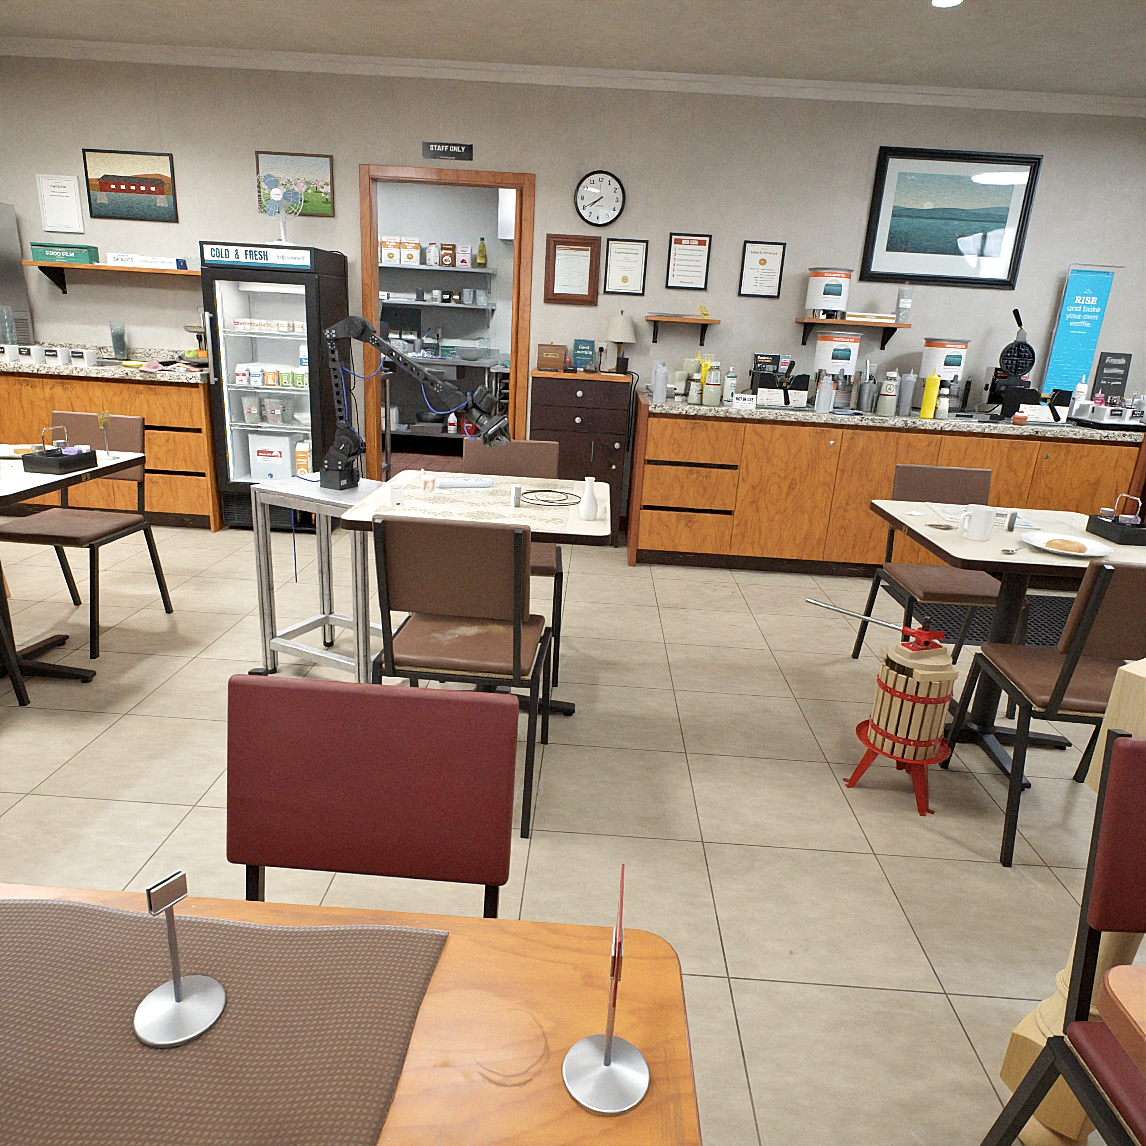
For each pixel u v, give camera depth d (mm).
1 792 2132
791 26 3618
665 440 4246
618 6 3508
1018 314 4548
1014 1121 1119
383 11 3731
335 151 4591
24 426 4480
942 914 1886
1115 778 995
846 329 4785
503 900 1847
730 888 1931
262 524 2730
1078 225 4567
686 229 4649
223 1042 613
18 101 4572
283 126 4561
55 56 4479
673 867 1994
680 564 4526
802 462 4255
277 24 3990
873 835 2171
